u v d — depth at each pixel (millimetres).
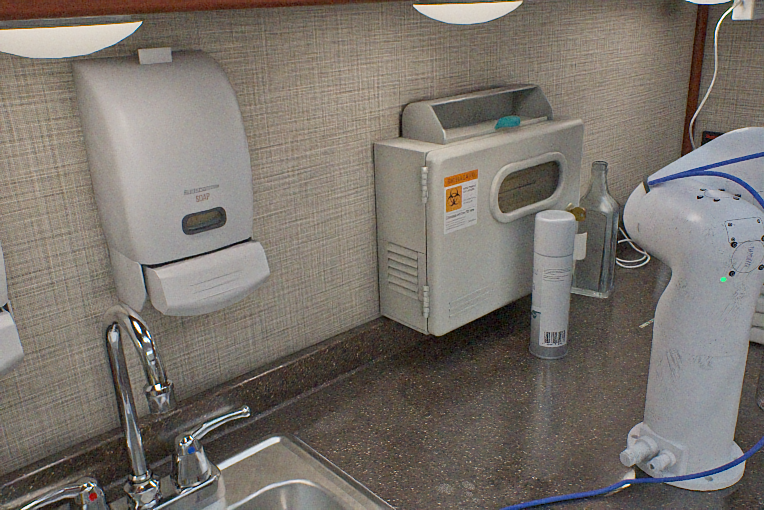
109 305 768
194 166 683
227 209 721
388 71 957
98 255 746
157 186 666
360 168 965
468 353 1061
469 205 948
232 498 768
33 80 664
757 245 668
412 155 914
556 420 889
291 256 920
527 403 928
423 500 758
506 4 741
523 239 1053
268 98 841
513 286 1064
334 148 926
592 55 1274
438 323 967
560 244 972
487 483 780
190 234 696
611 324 1135
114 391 686
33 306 714
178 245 696
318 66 878
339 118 920
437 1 747
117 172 659
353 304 1017
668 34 1438
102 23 471
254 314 902
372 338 1031
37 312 718
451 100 964
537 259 997
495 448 839
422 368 1023
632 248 1457
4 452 729
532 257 1080
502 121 990
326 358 979
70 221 718
